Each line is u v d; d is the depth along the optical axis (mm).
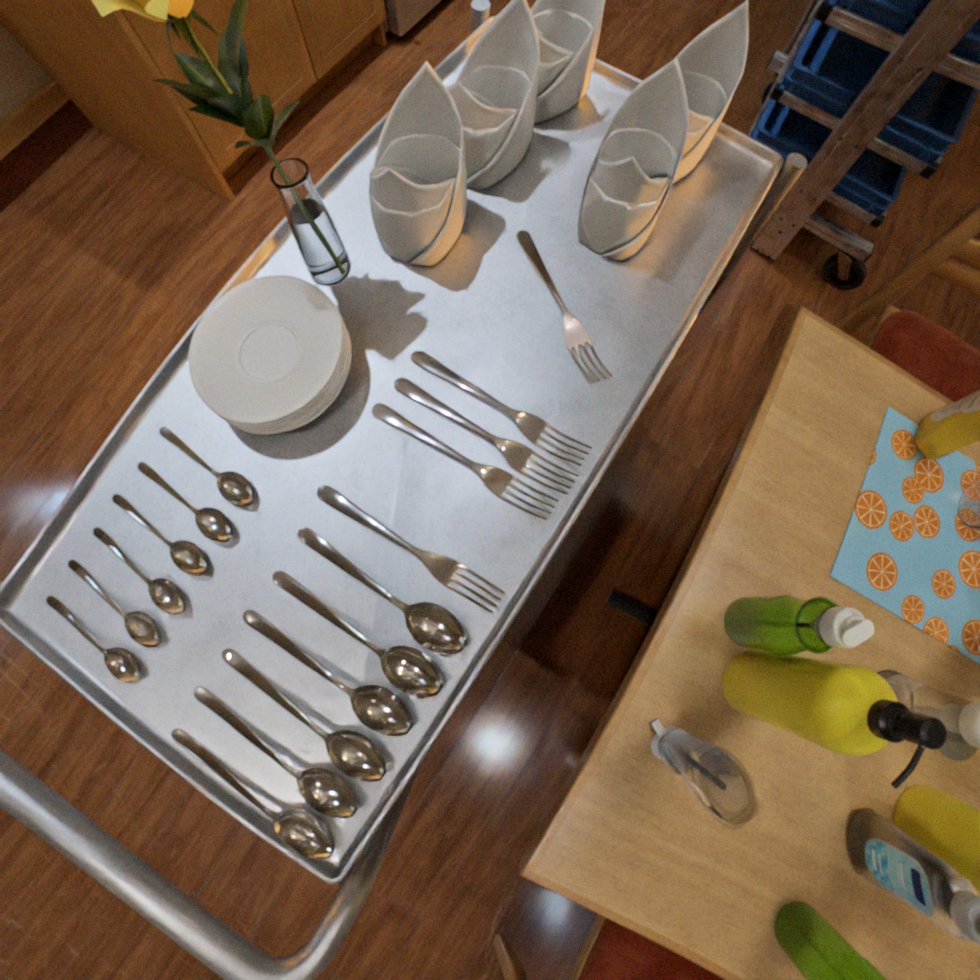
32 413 1371
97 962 1099
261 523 503
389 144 503
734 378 1468
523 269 571
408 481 517
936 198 1661
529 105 528
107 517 497
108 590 482
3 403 1374
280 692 463
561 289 567
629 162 450
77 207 1522
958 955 547
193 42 304
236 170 1561
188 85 316
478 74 540
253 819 436
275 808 448
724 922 546
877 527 646
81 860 369
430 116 487
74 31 1136
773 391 683
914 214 1640
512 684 1278
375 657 482
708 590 626
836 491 657
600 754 584
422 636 482
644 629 1316
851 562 635
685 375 1463
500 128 517
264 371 493
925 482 662
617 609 1324
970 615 626
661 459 1409
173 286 1469
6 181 1479
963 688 609
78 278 1467
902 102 976
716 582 629
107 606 479
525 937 1146
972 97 1060
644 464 1405
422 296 559
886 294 1028
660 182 480
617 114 494
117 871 369
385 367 541
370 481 516
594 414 539
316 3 1351
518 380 543
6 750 1183
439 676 470
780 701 469
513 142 549
